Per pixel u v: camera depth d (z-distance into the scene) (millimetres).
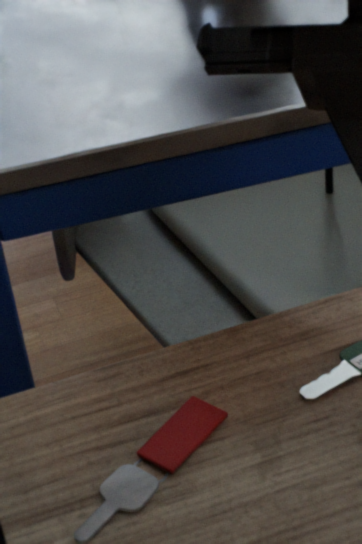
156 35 761
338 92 477
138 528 530
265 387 584
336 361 593
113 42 759
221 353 604
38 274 1853
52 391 596
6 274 712
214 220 1175
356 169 489
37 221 697
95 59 747
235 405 578
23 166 672
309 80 490
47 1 806
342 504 529
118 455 562
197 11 778
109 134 686
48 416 584
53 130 694
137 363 604
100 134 687
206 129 685
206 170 703
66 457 564
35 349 1732
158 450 555
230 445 560
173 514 534
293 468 546
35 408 588
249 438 562
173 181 702
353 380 582
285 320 617
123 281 1125
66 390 595
